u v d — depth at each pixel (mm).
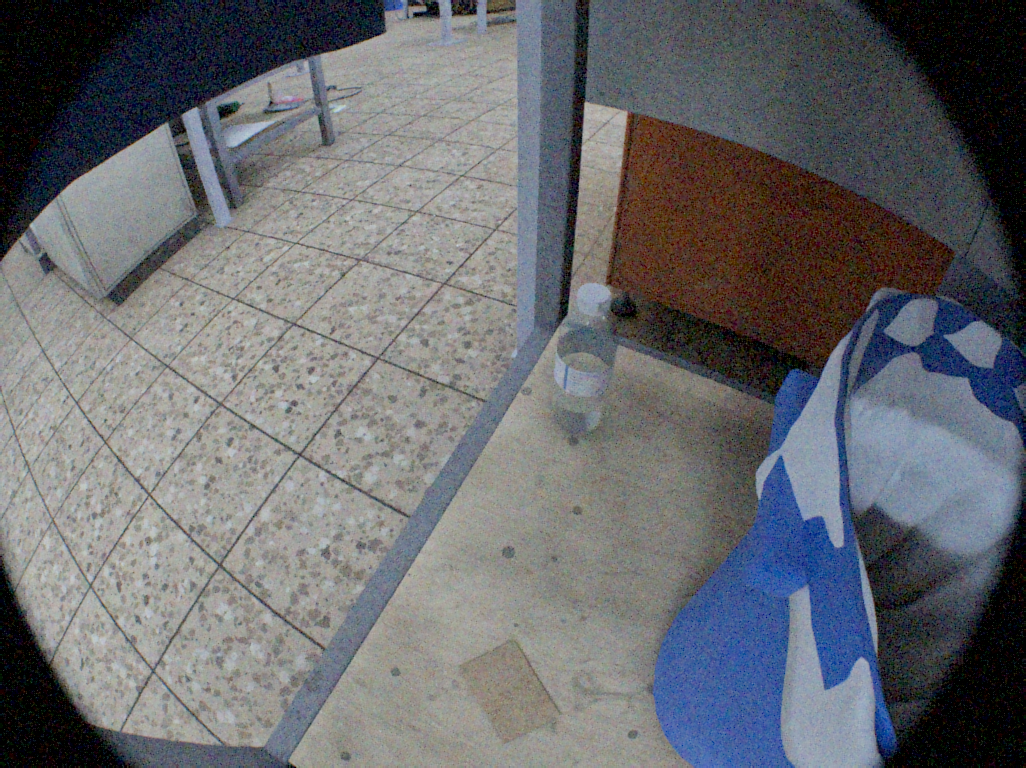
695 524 490
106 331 1047
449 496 543
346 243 1199
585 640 419
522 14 444
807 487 141
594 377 483
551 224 568
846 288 657
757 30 346
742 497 507
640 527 492
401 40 3467
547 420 582
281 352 955
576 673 398
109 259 1011
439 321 996
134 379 922
